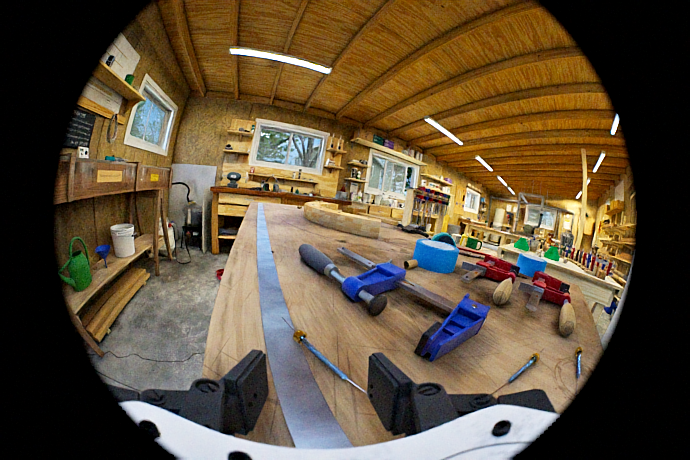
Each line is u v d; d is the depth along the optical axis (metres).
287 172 2.842
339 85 2.134
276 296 0.186
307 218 0.764
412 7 0.716
